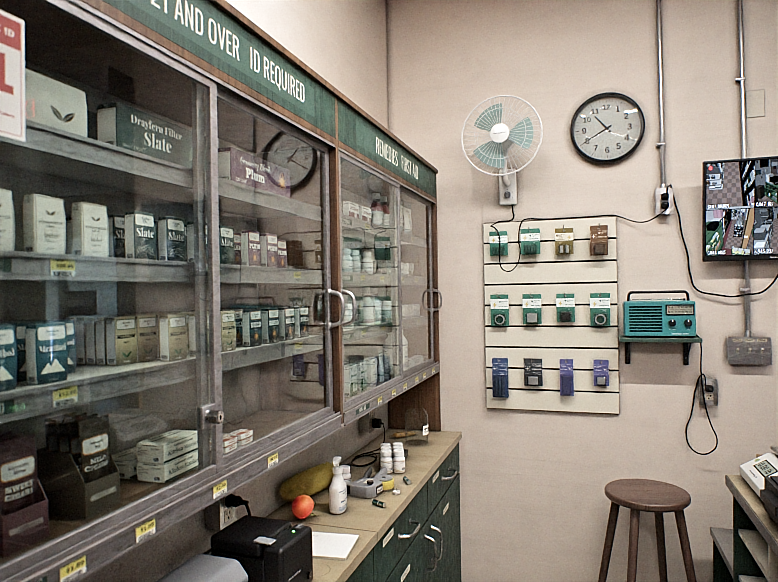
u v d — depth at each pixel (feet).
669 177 8.448
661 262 8.489
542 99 9.016
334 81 7.690
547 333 8.952
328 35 7.528
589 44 8.789
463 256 9.427
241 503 4.846
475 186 9.358
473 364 9.384
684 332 7.959
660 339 8.018
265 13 6.018
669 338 7.982
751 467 6.261
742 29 8.064
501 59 9.214
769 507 4.996
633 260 8.611
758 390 8.096
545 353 8.963
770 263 8.042
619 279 8.675
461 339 9.445
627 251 8.637
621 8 8.640
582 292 8.785
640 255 8.580
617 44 8.662
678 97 8.402
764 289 7.980
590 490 8.820
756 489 5.831
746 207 7.812
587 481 8.834
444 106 9.514
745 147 8.064
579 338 8.802
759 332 8.090
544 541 9.041
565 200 8.916
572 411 8.840
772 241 7.773
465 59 9.398
